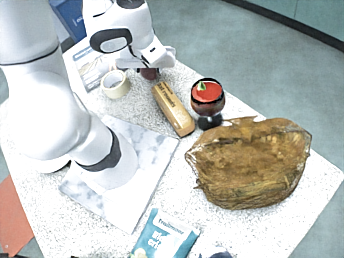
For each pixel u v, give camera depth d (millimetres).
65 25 1995
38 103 307
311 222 492
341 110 1393
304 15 1635
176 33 2143
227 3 2262
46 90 327
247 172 364
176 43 2062
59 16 1906
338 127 1338
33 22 257
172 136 695
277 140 381
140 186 615
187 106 743
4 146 823
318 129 1363
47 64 362
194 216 560
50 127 302
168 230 521
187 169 630
